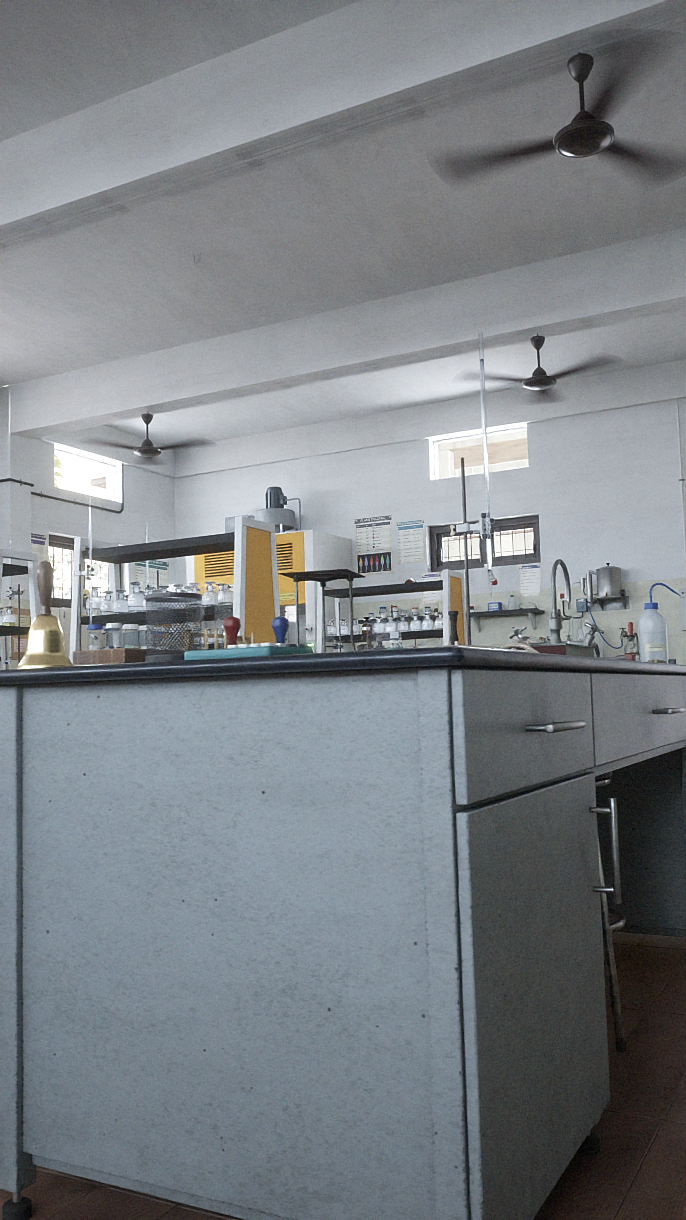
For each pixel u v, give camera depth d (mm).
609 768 1861
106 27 4262
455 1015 1164
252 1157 1293
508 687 1332
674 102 4927
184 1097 1348
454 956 1169
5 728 1526
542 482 9377
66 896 1465
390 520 10095
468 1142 1152
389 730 1238
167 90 4605
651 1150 1642
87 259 6480
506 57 3843
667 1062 2025
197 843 1362
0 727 1531
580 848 1589
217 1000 1332
